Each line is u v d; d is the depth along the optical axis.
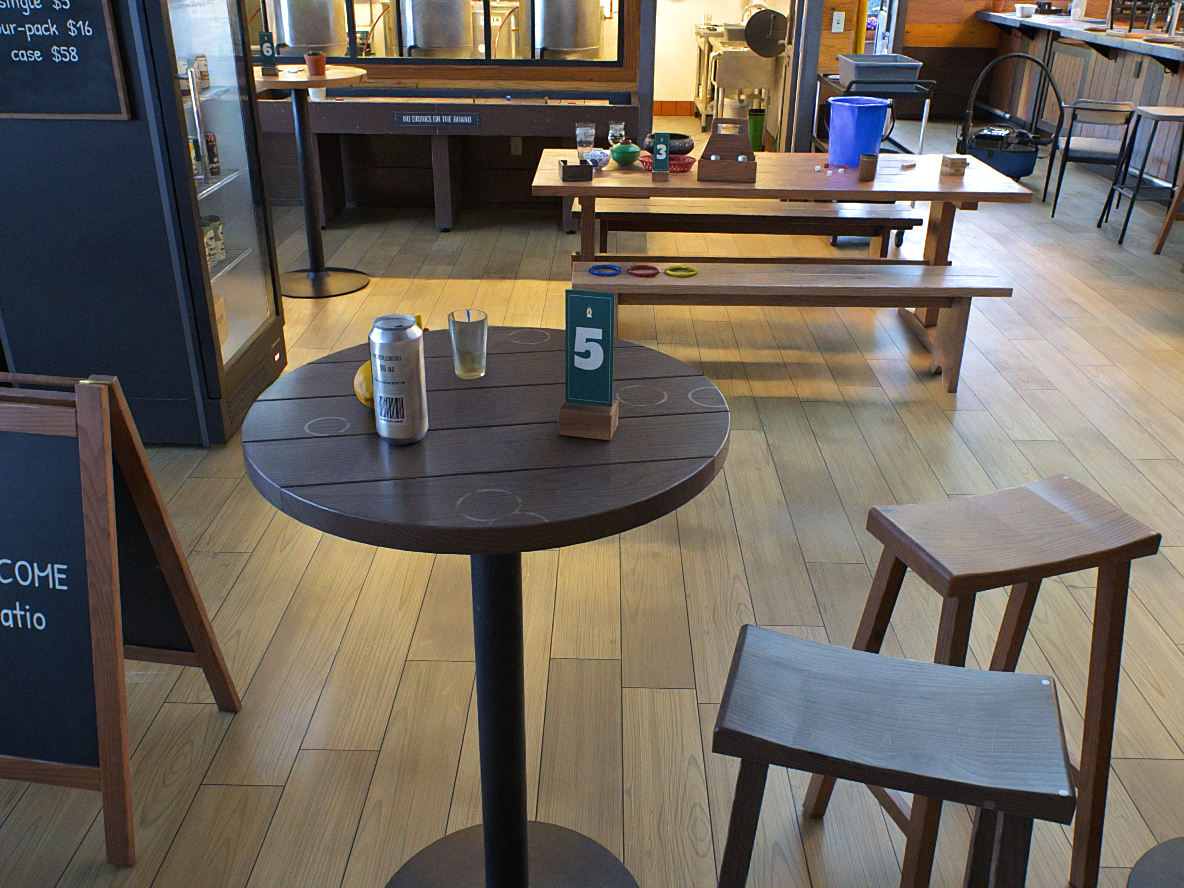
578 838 2.061
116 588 1.881
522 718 1.644
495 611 1.528
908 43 10.458
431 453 1.291
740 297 4.119
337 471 1.244
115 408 1.854
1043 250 6.157
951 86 10.630
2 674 1.953
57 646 1.922
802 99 6.594
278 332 4.161
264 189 3.932
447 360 1.577
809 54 6.473
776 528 3.191
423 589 2.870
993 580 1.616
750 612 2.788
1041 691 1.341
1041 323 4.960
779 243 6.234
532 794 2.184
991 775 1.216
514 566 1.510
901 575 1.811
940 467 3.577
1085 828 1.921
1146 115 6.127
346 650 2.620
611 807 2.154
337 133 6.594
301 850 2.043
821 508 3.307
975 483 3.473
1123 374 4.377
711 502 3.335
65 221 3.276
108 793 1.967
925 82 5.624
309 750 2.295
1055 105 9.133
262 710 2.413
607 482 1.226
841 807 2.161
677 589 2.883
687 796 2.184
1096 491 3.431
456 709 2.423
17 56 3.044
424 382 1.297
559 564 2.993
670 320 4.939
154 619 2.238
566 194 4.141
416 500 1.182
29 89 3.084
